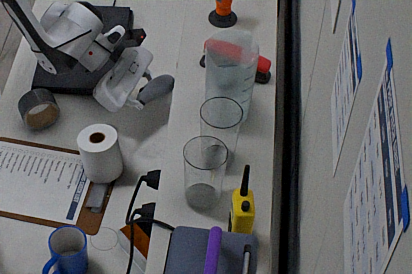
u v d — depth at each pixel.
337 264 1.013
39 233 1.809
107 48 1.916
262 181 1.451
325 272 1.109
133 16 2.306
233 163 1.484
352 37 1.065
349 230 0.947
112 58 1.926
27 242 1.793
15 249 1.782
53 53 1.791
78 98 2.093
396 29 0.784
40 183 1.902
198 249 1.160
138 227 1.728
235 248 1.157
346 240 0.961
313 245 1.274
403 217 0.675
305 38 1.738
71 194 1.875
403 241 0.671
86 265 1.713
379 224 0.777
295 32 2.012
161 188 1.453
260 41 1.708
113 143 1.824
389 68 0.798
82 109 2.065
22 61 2.200
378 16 0.888
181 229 1.185
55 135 2.009
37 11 2.343
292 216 1.662
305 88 1.650
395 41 0.785
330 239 1.099
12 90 2.125
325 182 1.214
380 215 0.777
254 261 1.143
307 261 1.327
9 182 1.908
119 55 1.906
